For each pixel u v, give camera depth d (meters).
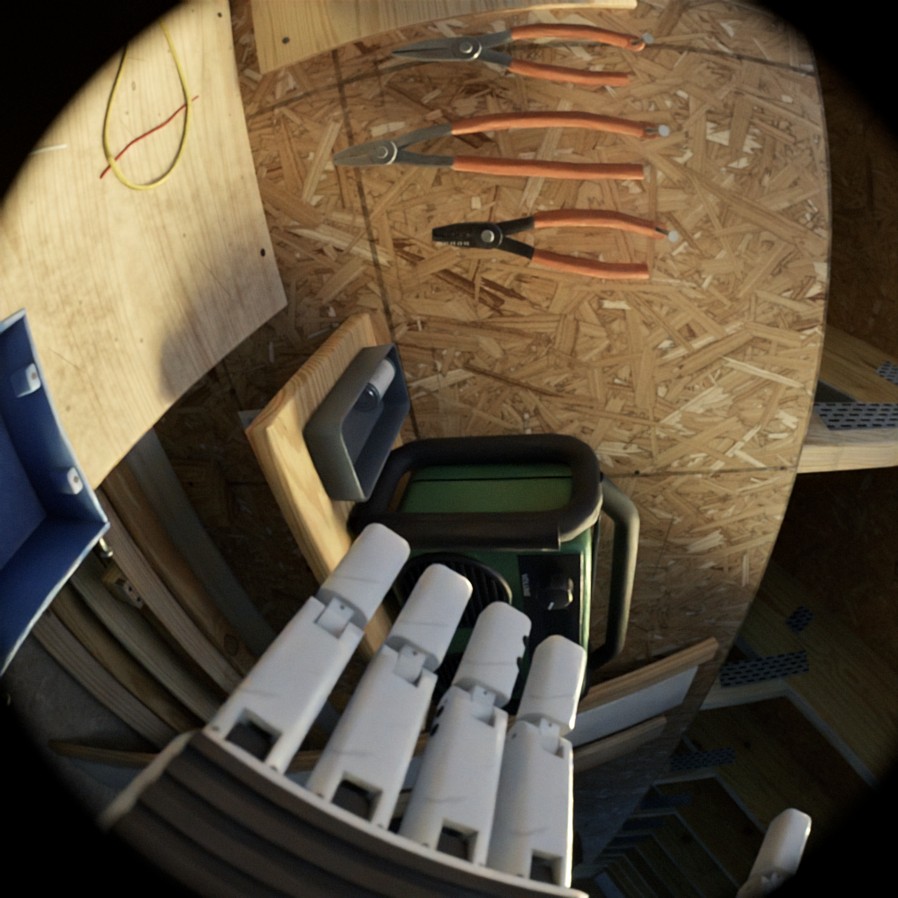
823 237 0.304
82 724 0.624
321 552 0.331
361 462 0.376
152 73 0.194
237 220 0.338
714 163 0.297
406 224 0.372
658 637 0.642
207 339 0.317
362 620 0.110
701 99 0.266
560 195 0.340
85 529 0.155
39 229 0.150
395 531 0.350
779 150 0.272
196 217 0.288
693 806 1.421
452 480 0.468
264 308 0.390
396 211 0.366
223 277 0.330
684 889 1.721
